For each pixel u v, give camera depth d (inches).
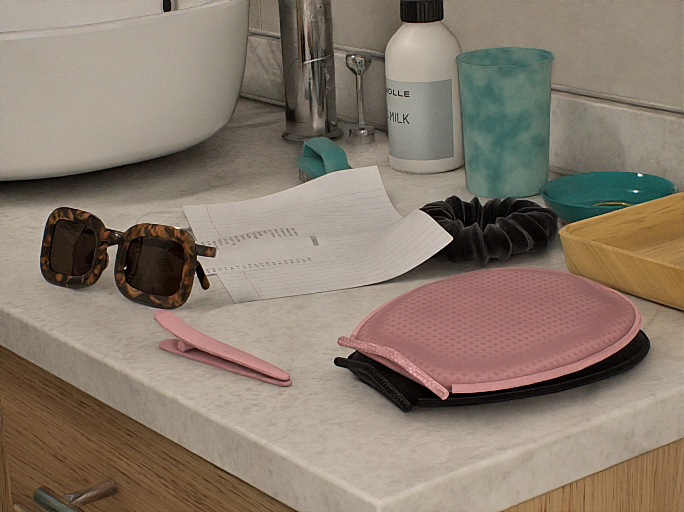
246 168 53.85
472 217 44.97
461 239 42.57
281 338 38.45
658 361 35.86
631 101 48.87
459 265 42.98
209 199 50.44
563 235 41.07
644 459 34.40
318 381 35.77
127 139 51.41
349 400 34.66
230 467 34.12
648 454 34.44
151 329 39.51
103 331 39.55
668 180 46.62
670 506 35.22
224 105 54.03
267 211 48.37
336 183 48.96
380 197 48.62
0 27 65.12
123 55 50.03
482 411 33.74
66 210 43.07
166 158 55.71
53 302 41.82
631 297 39.91
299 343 38.07
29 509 44.68
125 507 39.89
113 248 46.04
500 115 47.94
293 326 39.19
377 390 35.11
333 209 48.01
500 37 53.13
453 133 51.84
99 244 42.14
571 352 34.34
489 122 48.12
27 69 49.02
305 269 43.25
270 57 62.72
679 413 34.51
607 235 42.53
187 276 40.52
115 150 51.40
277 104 62.73
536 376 33.52
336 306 40.40
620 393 34.27
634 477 34.33
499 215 44.67
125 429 38.98
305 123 56.49
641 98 48.81
